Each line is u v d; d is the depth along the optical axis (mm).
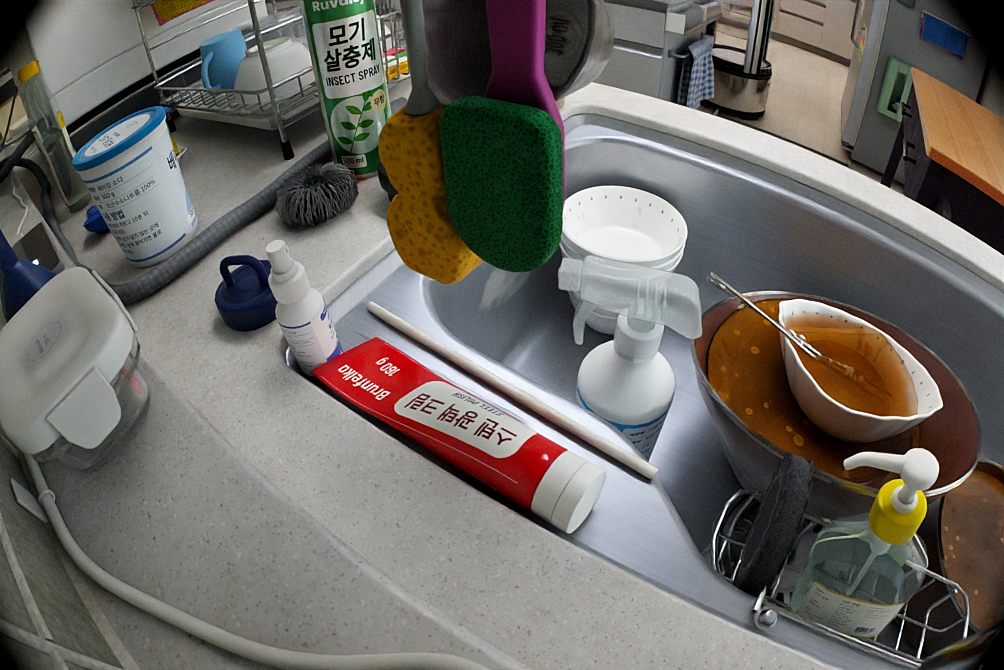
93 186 318
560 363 593
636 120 541
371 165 449
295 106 546
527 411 311
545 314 637
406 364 329
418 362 333
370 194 438
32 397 151
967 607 215
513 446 253
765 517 257
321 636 149
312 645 146
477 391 323
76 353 167
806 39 3871
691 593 231
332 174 404
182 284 376
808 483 233
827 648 196
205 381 306
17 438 137
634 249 561
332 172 408
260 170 496
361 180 457
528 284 585
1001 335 362
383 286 391
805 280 513
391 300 380
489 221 210
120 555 163
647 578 238
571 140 541
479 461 257
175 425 207
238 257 317
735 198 510
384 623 152
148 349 328
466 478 283
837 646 196
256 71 468
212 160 535
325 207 392
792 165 467
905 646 325
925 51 1512
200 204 463
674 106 558
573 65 231
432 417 275
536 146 170
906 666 175
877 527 204
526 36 157
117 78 543
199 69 659
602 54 198
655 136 536
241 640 140
